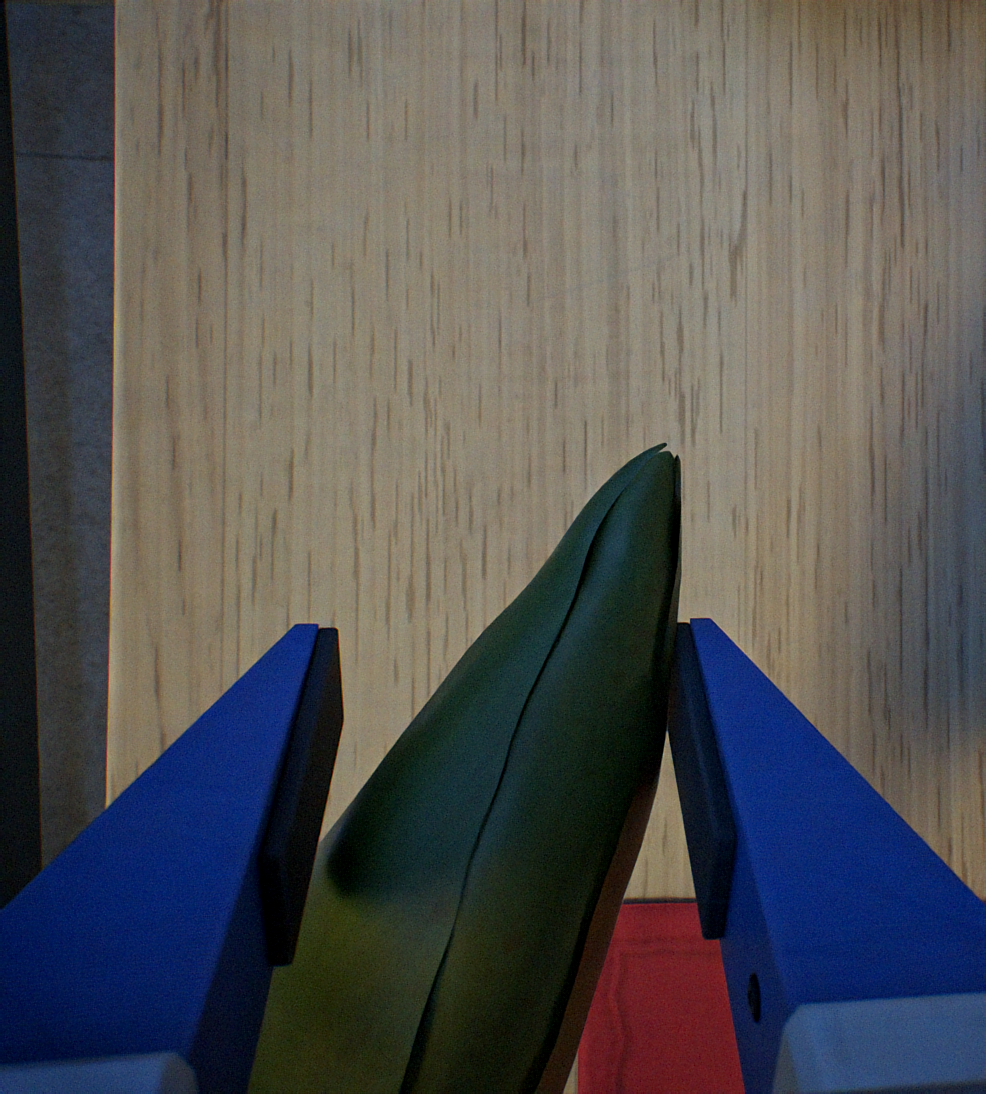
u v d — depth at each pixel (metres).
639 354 0.218
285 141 0.209
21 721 0.306
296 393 0.209
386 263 0.211
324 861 0.111
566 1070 0.111
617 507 0.124
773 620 0.221
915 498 0.226
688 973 0.216
